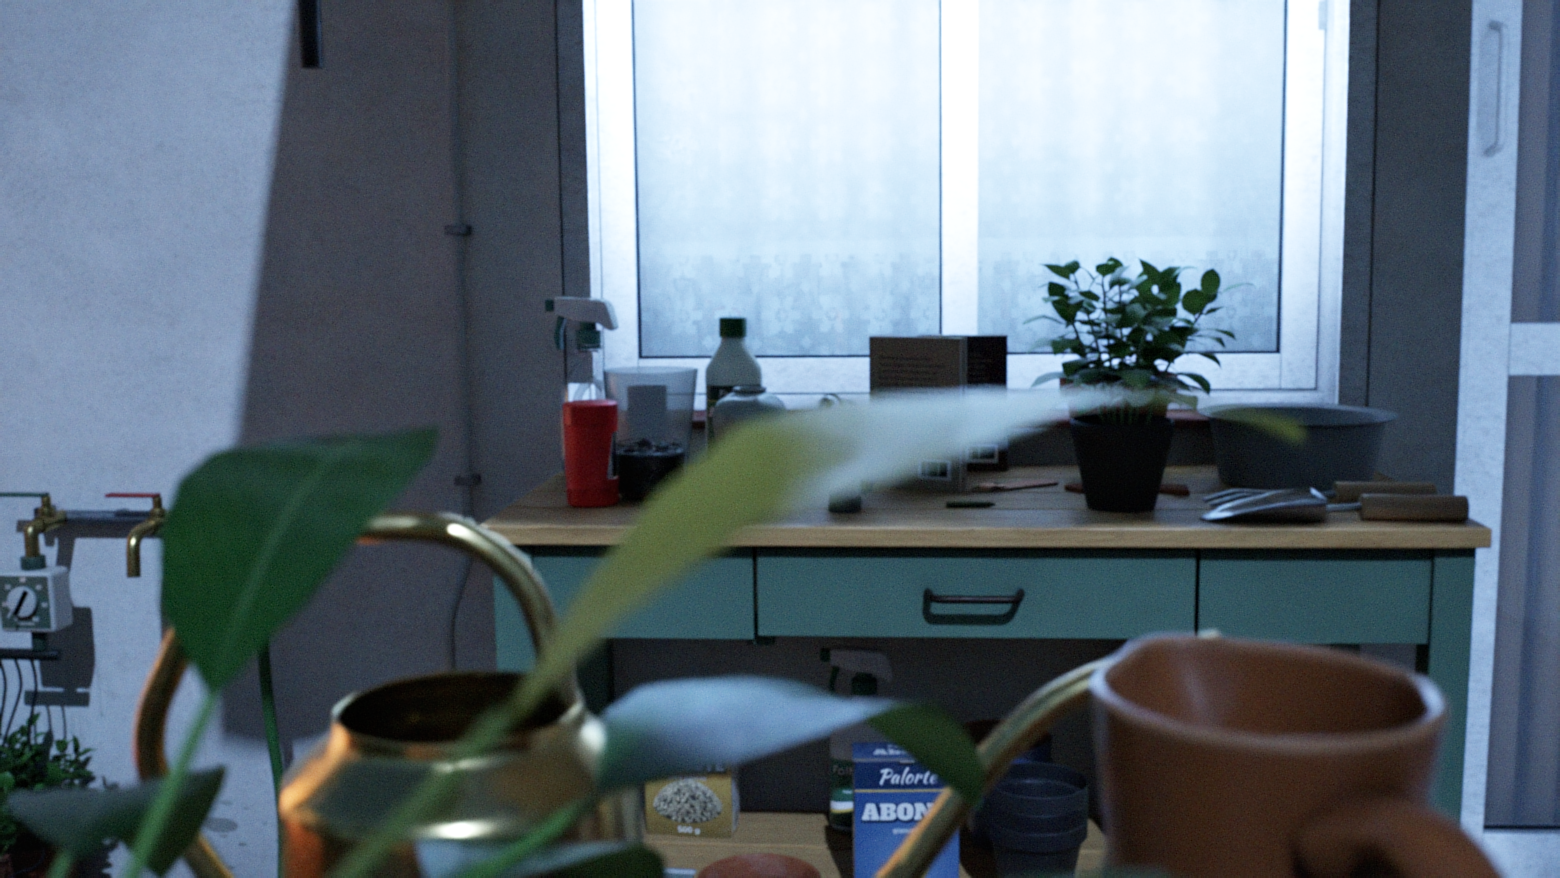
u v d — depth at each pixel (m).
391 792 0.437
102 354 2.133
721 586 1.632
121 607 2.180
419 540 0.470
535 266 2.065
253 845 2.210
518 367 2.085
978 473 1.945
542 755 0.454
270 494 0.346
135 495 2.081
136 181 2.097
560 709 0.478
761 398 1.758
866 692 1.961
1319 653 0.404
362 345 2.099
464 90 2.042
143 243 2.107
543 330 2.075
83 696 2.203
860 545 1.593
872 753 1.750
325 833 0.436
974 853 1.908
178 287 2.111
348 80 2.054
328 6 2.043
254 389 2.121
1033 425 2.005
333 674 2.165
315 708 2.174
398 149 2.060
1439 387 1.983
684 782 1.965
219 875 0.482
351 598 2.148
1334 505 1.590
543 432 2.093
